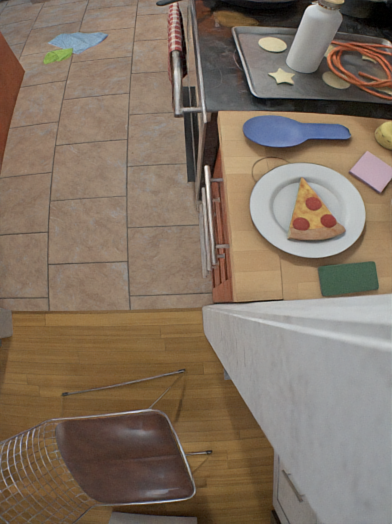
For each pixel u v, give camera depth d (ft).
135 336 4.948
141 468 3.192
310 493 0.498
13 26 6.004
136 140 5.460
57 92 5.619
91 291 5.041
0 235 5.150
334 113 2.333
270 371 0.876
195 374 4.875
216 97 2.325
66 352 4.876
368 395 0.358
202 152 3.049
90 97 5.602
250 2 2.401
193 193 5.325
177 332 4.973
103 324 4.964
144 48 5.839
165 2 2.203
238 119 2.277
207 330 3.937
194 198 5.311
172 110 5.575
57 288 5.034
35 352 4.858
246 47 2.425
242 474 4.589
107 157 5.398
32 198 5.258
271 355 0.864
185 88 4.911
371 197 2.207
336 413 0.444
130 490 3.098
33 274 5.058
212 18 2.495
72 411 4.716
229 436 4.712
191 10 2.894
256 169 2.215
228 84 2.350
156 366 4.881
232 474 4.587
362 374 0.379
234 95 2.332
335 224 2.096
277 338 0.802
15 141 5.430
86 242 5.160
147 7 6.107
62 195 5.276
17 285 5.023
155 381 4.842
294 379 0.662
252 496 4.507
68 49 5.767
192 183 5.352
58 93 5.615
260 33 2.461
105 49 5.827
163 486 3.109
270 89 2.348
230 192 2.183
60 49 5.834
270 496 4.508
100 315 4.985
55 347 4.883
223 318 2.057
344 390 0.426
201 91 2.543
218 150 2.944
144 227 5.223
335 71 2.341
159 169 5.379
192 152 4.717
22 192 5.272
